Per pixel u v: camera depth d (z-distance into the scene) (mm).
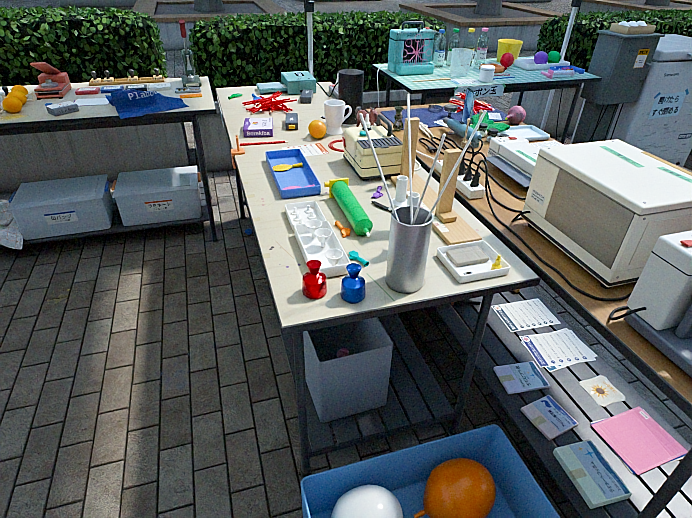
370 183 1426
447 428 1519
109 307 1975
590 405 1460
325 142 1706
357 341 1634
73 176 2880
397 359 1604
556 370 1577
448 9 7891
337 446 1339
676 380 802
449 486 1185
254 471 1383
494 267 1041
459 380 1686
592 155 1082
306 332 1336
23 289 2066
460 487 1176
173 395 1605
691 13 3789
